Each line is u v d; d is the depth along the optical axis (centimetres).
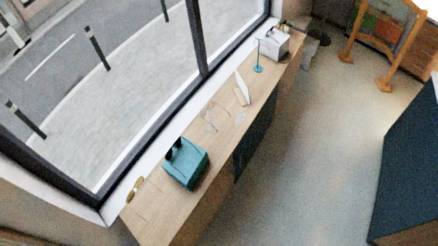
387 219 102.3
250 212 146.5
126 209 93.4
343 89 205.4
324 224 133.1
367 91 200.9
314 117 188.0
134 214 91.8
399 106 184.0
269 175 161.2
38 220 49.9
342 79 214.5
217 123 117.8
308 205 143.2
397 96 192.6
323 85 211.1
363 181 145.5
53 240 58.1
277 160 167.7
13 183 39.0
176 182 100.0
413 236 76.7
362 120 179.6
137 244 121.4
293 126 184.8
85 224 72.8
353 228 126.8
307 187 151.3
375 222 116.6
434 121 84.0
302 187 151.9
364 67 225.0
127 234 106.3
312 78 218.5
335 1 259.7
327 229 130.7
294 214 141.2
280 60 144.9
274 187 155.1
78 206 74.5
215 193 114.3
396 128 140.1
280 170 162.4
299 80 218.1
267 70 139.4
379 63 228.7
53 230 57.2
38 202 48.7
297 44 155.7
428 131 88.3
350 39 212.4
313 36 264.2
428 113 93.3
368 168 151.0
